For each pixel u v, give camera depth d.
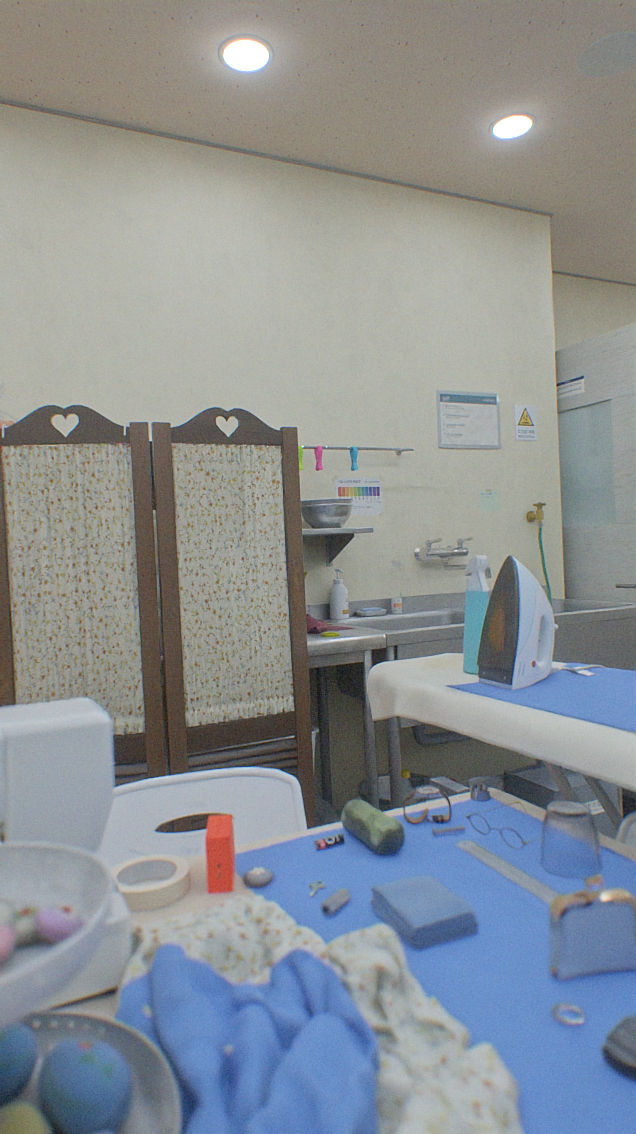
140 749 1.811
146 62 2.137
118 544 1.799
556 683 1.485
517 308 3.186
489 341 3.119
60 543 1.780
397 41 2.097
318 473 2.764
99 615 1.795
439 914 0.830
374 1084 0.549
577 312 4.048
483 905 0.909
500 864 1.019
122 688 1.811
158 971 0.693
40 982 0.442
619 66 2.246
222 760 1.889
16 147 2.302
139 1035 0.629
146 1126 0.574
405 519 2.933
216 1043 0.586
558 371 3.427
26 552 1.772
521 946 0.814
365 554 2.853
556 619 2.511
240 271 2.628
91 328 2.402
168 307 2.514
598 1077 0.612
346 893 0.926
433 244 2.994
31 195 2.322
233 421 2.616
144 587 1.806
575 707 1.271
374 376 2.871
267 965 0.797
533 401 3.225
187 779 1.368
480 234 3.099
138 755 1.811
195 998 0.628
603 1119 0.567
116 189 2.437
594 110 2.483
